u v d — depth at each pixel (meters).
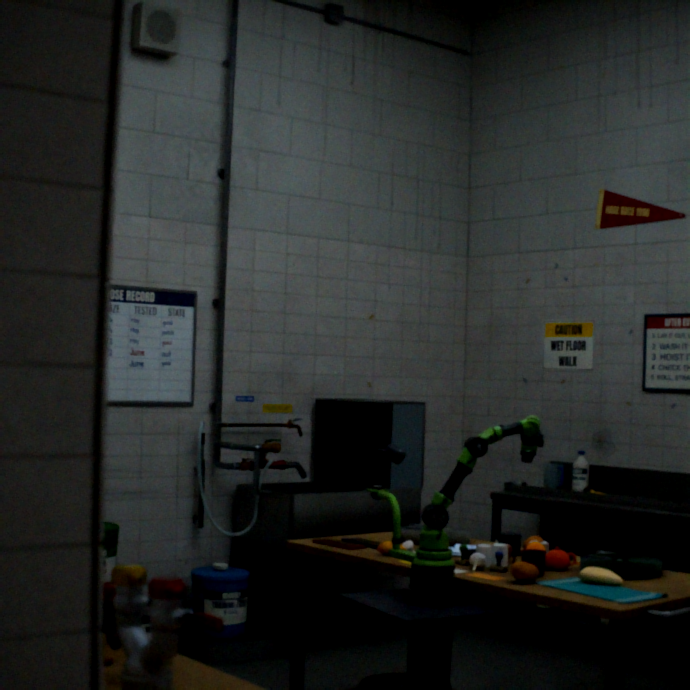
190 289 5.956
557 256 6.690
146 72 5.761
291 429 6.387
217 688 2.046
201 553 6.011
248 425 6.129
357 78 6.669
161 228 5.838
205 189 6.007
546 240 6.761
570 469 6.536
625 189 6.315
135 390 5.741
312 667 5.521
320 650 5.881
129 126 5.706
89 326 1.394
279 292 6.326
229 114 6.021
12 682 1.326
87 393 1.393
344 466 6.567
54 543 1.364
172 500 5.896
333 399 6.314
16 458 1.333
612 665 3.196
